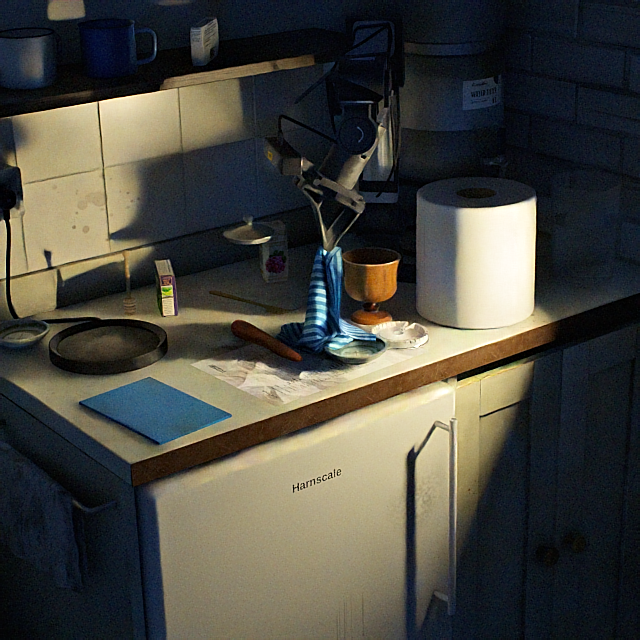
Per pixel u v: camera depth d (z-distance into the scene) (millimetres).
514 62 2632
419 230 2239
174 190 2458
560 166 2604
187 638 1965
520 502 2392
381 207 2402
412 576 2217
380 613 2195
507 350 2205
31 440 2071
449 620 2303
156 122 2398
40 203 2306
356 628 2171
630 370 2478
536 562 2451
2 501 2091
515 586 2447
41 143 2277
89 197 2359
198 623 1969
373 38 2151
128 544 1894
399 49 2252
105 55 2133
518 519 2401
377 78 2030
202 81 2192
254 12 2467
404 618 2233
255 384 2047
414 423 2125
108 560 1950
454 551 2195
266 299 2383
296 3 2516
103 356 2121
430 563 2235
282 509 2008
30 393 2039
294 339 2184
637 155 2448
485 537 2360
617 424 2498
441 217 2181
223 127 2484
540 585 2476
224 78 2215
